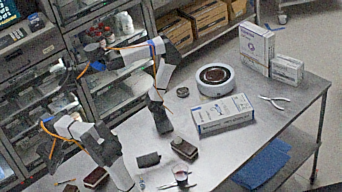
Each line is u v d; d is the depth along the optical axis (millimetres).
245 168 2114
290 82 1902
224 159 1631
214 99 1929
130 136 1832
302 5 4168
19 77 2340
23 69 2333
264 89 1922
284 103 1822
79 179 1680
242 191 2009
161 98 1754
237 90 1951
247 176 2047
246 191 2005
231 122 1762
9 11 2249
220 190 2039
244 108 1756
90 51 1516
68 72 1523
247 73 2040
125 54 1575
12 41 2181
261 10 4218
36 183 1701
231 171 1577
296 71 1832
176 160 1673
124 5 2576
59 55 2448
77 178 1687
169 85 3479
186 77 3525
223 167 1600
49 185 1681
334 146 2642
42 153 1460
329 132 2747
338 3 4090
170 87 3455
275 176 2043
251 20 4090
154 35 2854
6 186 2644
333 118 2842
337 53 3425
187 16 3488
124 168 1296
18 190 2736
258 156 2161
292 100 1828
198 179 1576
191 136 1765
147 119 1901
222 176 1566
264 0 4339
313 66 3343
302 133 2235
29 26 2197
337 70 3248
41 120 1444
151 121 1886
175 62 1654
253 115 1765
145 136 1815
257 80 1983
